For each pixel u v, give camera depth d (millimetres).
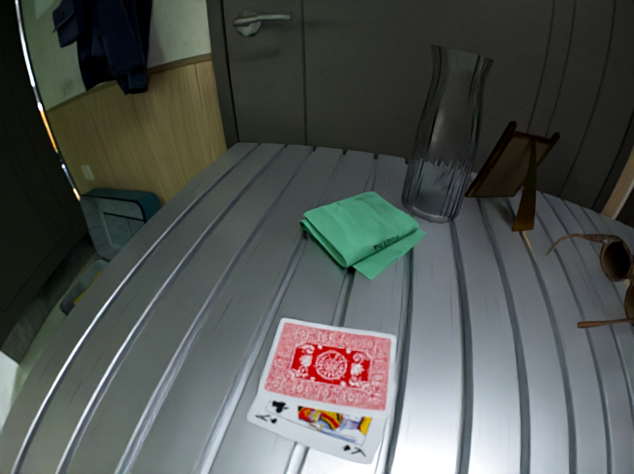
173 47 531
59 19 285
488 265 259
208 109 656
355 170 407
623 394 122
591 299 211
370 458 135
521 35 286
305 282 250
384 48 410
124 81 566
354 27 394
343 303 247
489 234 311
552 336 189
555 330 197
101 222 1168
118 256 281
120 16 367
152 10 447
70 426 135
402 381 186
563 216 333
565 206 357
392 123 520
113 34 383
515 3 245
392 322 217
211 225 317
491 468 121
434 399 167
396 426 159
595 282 229
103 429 141
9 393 659
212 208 342
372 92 485
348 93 501
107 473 117
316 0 368
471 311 219
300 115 567
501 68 352
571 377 155
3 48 395
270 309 239
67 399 152
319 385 166
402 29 371
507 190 347
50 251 1030
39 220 934
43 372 164
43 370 165
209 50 529
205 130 709
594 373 150
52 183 979
